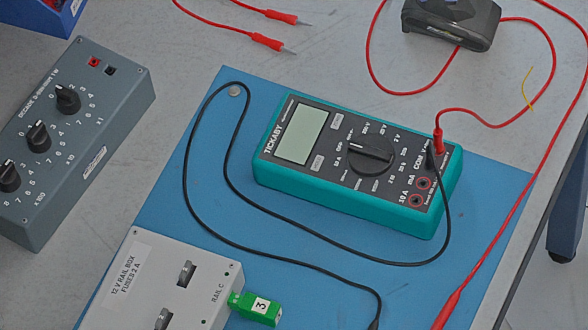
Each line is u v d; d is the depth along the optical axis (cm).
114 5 177.2
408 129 162.1
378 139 160.9
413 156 160.4
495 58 170.7
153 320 153.9
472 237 160.8
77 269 162.2
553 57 169.9
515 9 173.5
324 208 163.4
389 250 160.7
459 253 160.1
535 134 166.1
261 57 172.7
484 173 164.1
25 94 172.5
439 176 153.3
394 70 170.9
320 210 163.3
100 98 164.9
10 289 161.7
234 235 162.7
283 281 159.9
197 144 167.9
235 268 156.0
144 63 173.4
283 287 159.6
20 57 174.8
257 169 162.1
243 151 167.2
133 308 154.7
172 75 172.4
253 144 167.5
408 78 170.3
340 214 163.0
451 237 160.9
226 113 169.5
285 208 163.7
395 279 159.2
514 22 172.7
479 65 170.4
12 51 175.2
